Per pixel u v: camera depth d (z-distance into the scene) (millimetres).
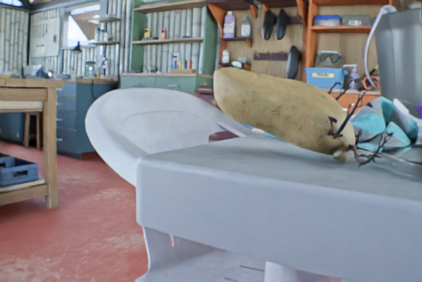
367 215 177
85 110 3801
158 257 734
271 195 202
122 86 3694
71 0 4551
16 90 1916
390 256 172
